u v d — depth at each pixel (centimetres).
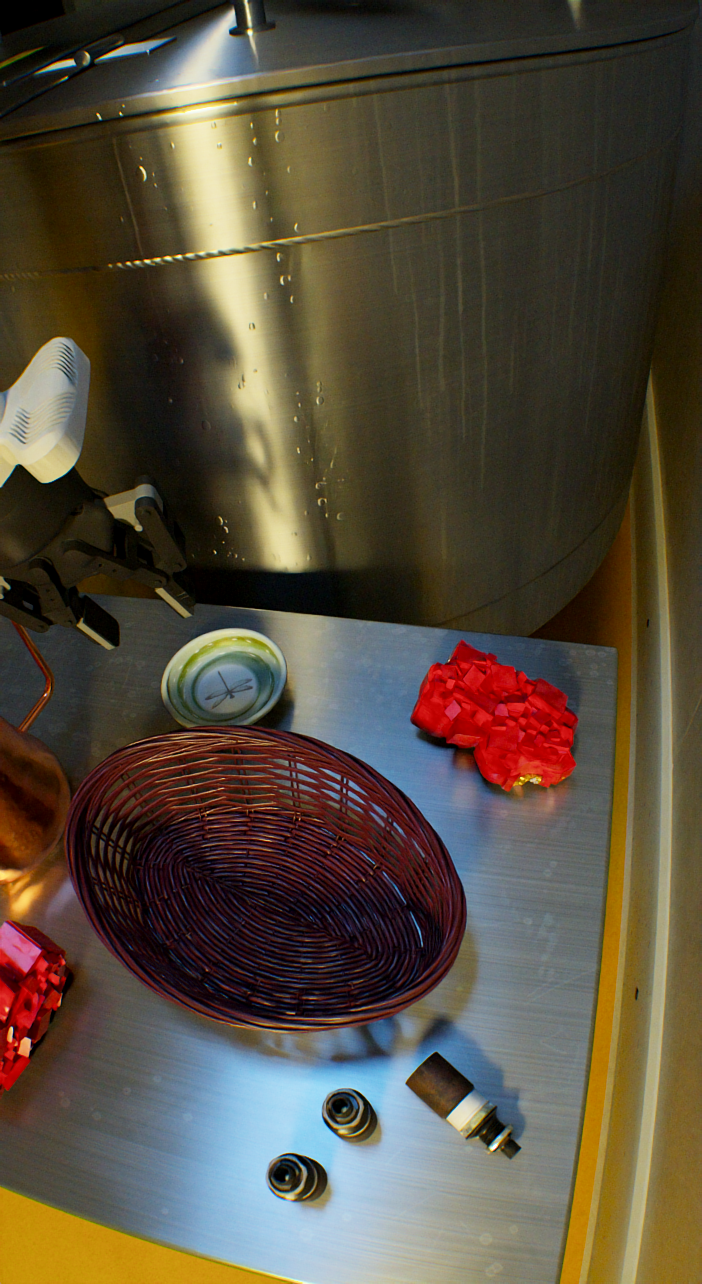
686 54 61.0
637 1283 64.1
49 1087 44.3
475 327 62.6
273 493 71.5
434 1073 41.1
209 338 58.8
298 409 64.6
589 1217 82.8
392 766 56.4
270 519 73.9
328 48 46.2
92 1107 43.5
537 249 59.6
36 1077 44.8
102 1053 45.6
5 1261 83.8
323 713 59.7
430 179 51.5
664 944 87.2
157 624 66.9
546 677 59.7
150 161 47.4
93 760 59.1
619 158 58.2
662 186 67.3
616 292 69.7
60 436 33.8
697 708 91.0
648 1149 73.4
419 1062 43.8
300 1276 36.8
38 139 45.9
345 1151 41.0
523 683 54.1
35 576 43.8
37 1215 87.7
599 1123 89.9
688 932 78.5
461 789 54.7
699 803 83.1
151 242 52.3
